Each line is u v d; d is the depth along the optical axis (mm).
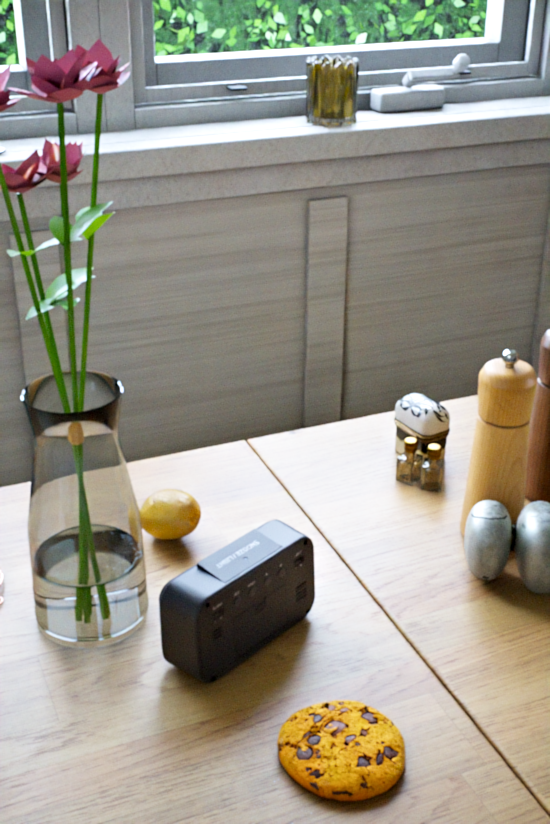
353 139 1464
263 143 1415
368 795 677
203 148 1385
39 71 611
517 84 1661
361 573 901
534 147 1619
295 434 1122
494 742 728
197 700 762
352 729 716
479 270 1697
